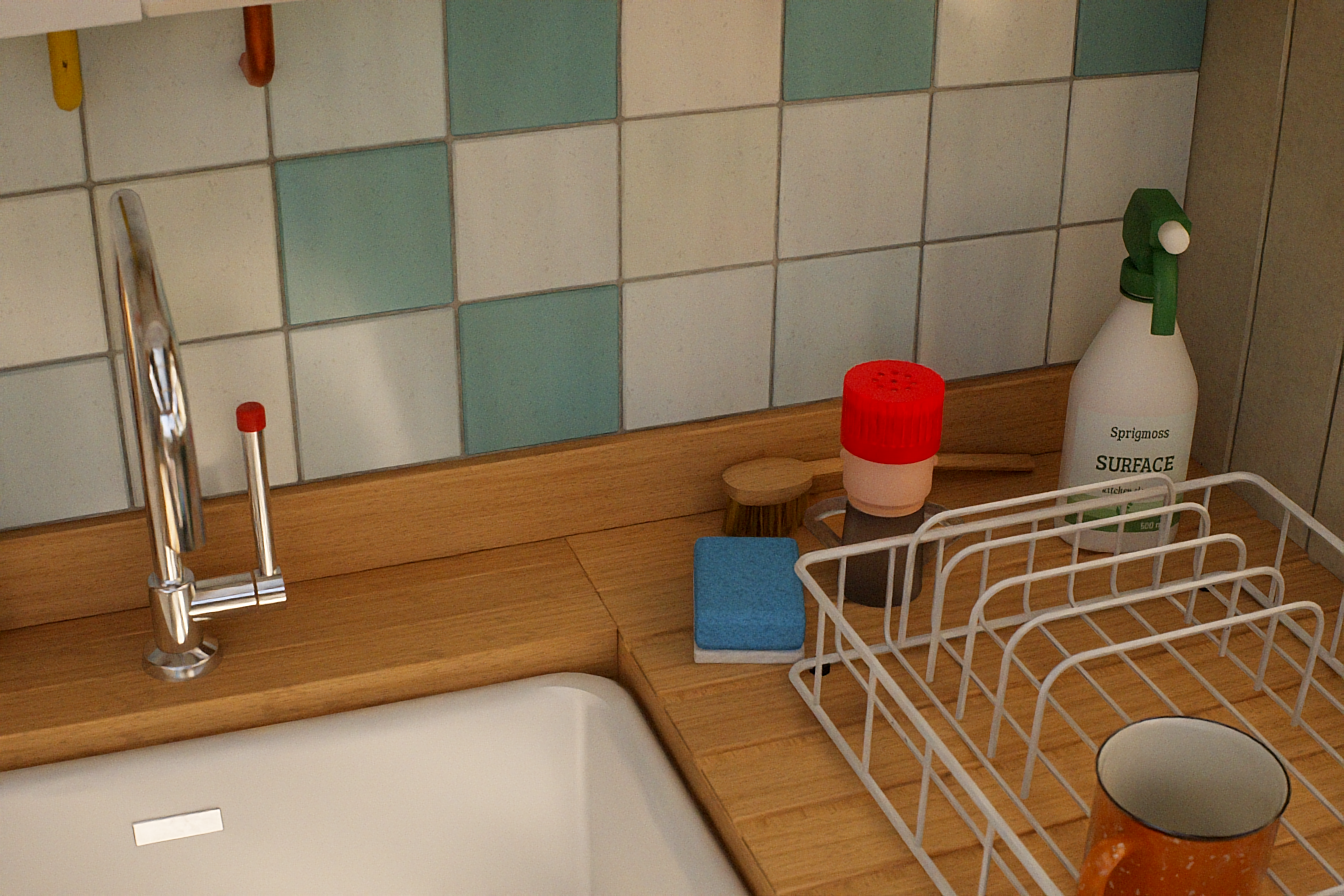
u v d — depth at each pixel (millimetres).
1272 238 1121
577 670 1069
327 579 1110
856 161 1109
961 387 1205
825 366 1169
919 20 1079
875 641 1050
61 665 1026
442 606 1084
